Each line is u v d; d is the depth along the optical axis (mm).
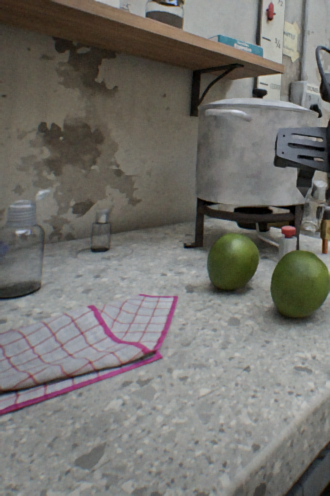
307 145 410
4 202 567
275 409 254
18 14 507
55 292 423
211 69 809
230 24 945
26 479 190
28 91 589
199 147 635
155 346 319
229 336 348
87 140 666
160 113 787
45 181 612
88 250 587
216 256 443
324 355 324
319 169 393
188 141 849
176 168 824
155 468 203
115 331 341
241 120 577
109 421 235
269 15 1025
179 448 217
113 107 703
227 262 436
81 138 657
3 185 565
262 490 216
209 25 889
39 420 232
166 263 547
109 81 696
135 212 746
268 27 1042
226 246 447
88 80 664
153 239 675
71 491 186
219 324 370
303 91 1116
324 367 306
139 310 383
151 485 193
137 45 646
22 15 511
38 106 601
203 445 220
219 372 292
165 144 799
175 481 196
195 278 493
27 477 192
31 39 590
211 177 595
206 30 882
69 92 639
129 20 533
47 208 615
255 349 328
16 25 560
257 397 265
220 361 307
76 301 403
